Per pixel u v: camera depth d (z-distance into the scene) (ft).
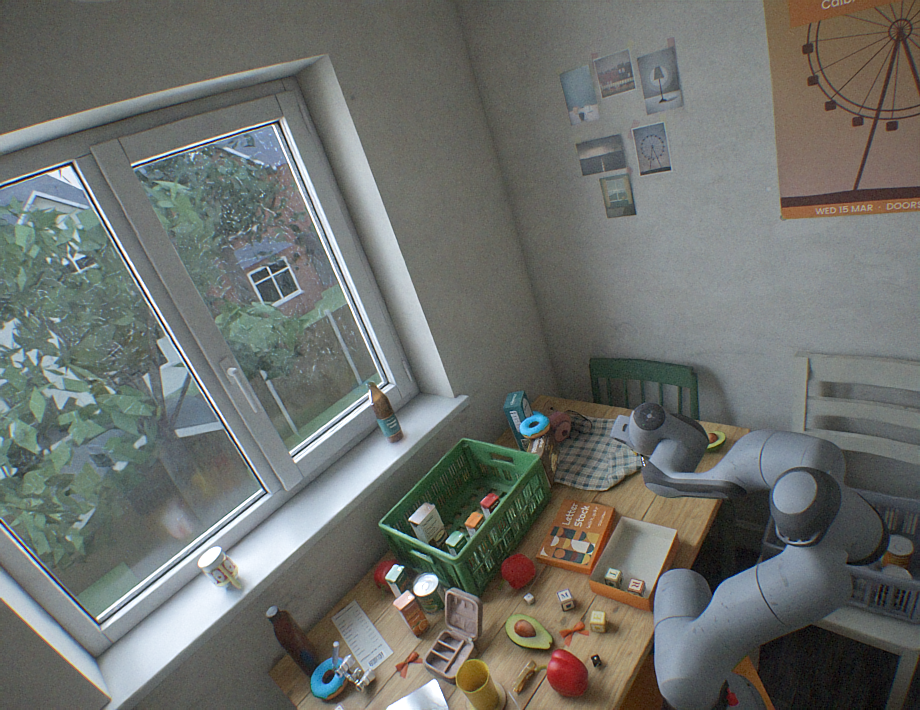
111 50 2.940
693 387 5.289
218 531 4.416
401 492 5.110
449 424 5.527
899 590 3.587
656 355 5.707
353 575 4.760
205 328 4.028
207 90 3.704
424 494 4.864
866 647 4.755
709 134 4.149
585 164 5.024
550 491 4.950
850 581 2.224
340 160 4.657
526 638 3.552
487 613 3.956
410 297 5.092
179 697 3.622
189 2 3.228
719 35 3.707
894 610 3.615
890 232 3.644
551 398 6.392
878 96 3.253
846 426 4.663
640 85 4.294
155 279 3.780
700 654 2.516
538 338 6.591
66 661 3.051
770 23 3.443
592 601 3.765
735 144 4.059
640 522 4.094
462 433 5.695
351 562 4.729
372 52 4.341
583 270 5.744
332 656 3.710
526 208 5.793
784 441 2.739
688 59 3.941
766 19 3.445
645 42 4.077
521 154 5.451
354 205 4.883
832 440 4.543
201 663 3.737
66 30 2.750
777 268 4.361
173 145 3.701
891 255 3.717
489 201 5.648
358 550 4.777
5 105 2.591
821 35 3.287
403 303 5.225
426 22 4.740
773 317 4.611
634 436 3.785
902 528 4.273
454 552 4.186
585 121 4.788
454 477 5.175
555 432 5.285
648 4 3.902
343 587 4.686
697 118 4.143
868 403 4.218
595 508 4.469
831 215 3.845
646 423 3.595
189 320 3.931
